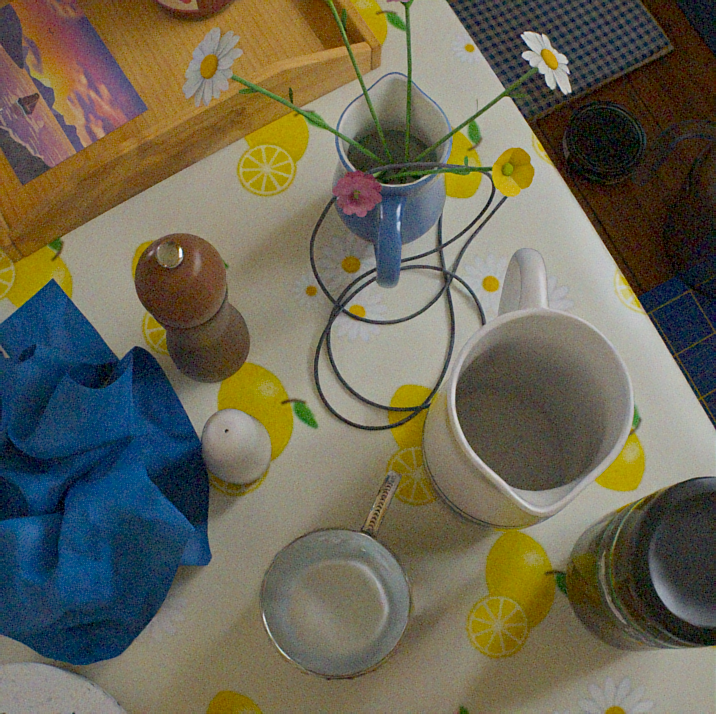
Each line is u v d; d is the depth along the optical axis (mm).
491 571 653
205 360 643
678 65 1105
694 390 1003
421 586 650
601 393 549
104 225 711
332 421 677
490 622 644
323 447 672
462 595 649
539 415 673
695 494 499
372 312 697
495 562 654
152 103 728
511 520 581
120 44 741
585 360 547
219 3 738
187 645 637
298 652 625
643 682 635
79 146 718
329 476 667
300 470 668
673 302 1027
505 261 708
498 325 519
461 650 639
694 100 1093
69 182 660
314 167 725
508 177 514
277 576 620
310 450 672
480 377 650
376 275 656
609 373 528
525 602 648
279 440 673
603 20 1105
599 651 640
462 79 745
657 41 1096
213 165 724
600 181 1052
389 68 747
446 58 750
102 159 657
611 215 1055
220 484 665
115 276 701
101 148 718
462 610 646
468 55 751
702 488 500
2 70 734
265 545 655
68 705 610
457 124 736
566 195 722
